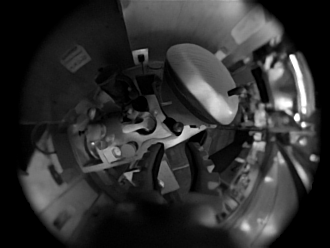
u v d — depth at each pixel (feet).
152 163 0.170
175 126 0.554
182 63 0.238
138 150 1.139
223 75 0.261
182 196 4.880
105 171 2.731
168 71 0.324
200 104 0.320
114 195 3.011
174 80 0.328
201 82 0.253
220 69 0.258
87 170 0.714
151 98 1.159
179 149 4.358
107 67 0.313
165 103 0.547
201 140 3.061
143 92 1.005
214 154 5.105
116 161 0.950
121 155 1.013
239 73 4.241
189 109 0.447
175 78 0.306
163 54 0.651
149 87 0.886
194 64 0.221
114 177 2.983
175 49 0.226
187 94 0.331
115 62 0.442
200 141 3.092
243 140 5.034
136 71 0.836
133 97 0.500
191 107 0.407
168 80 0.385
